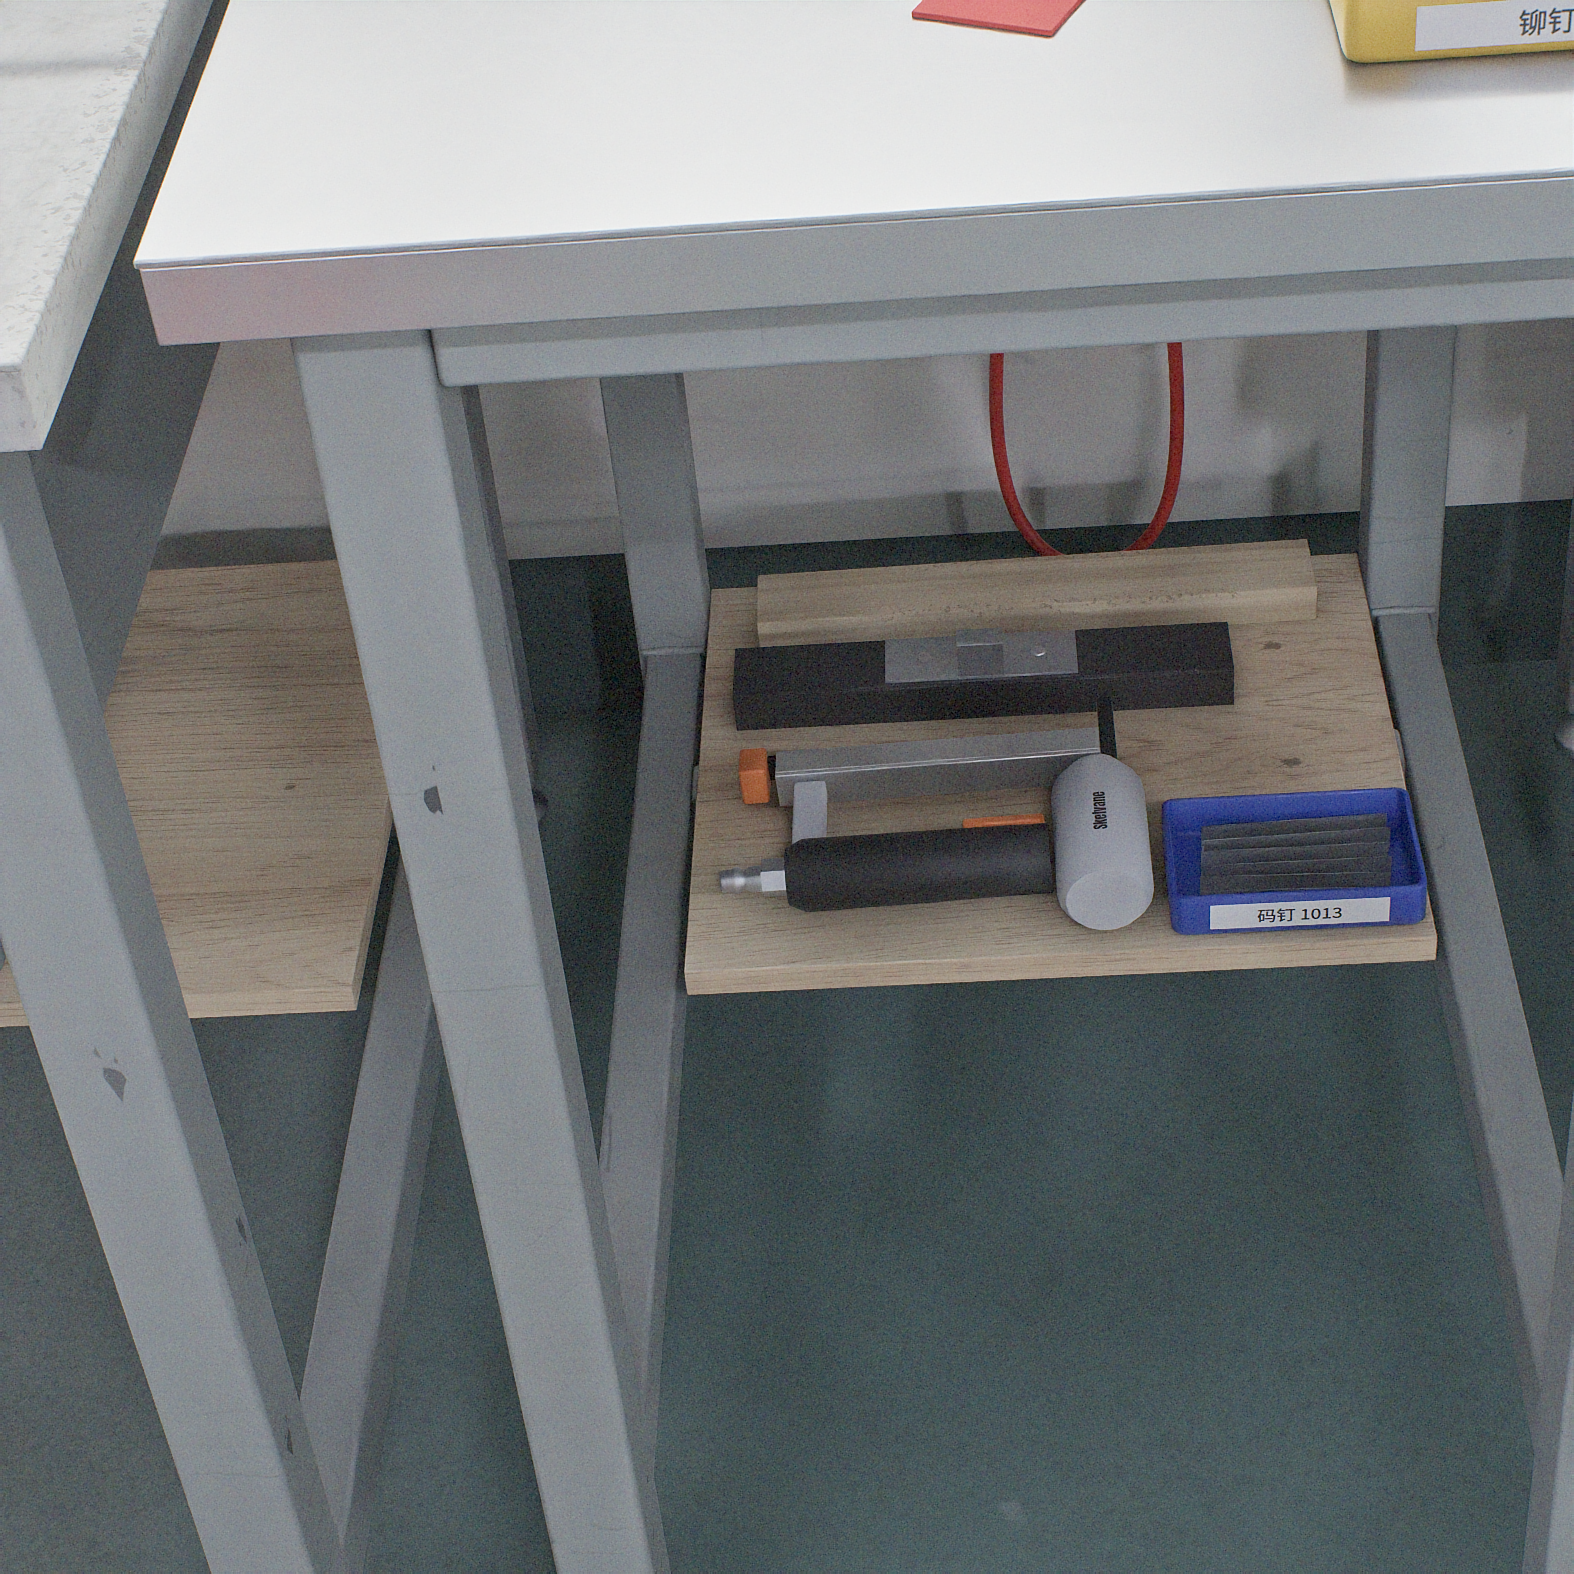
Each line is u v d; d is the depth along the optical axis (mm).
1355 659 1622
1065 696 1600
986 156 843
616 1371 1179
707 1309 1557
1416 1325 1510
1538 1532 1251
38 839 945
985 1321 1536
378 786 1610
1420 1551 1408
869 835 1492
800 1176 1623
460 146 874
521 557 1876
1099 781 1491
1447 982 1469
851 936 1488
